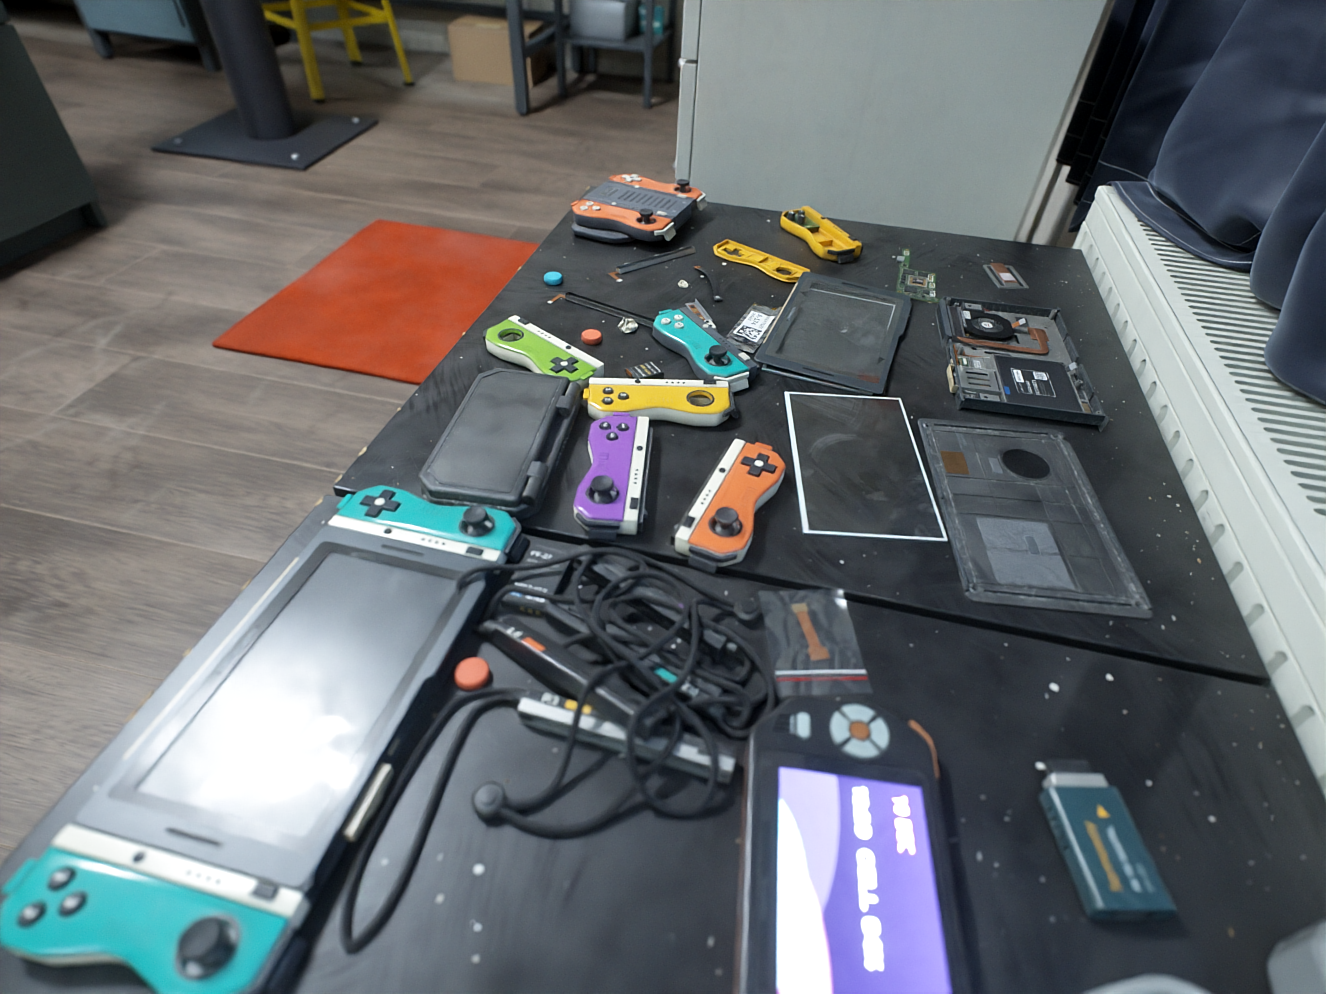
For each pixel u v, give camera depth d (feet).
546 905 0.966
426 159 7.040
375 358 4.462
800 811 1.016
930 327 2.132
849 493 1.573
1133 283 2.157
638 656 1.174
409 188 6.502
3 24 4.759
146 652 2.925
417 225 5.873
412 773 1.089
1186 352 1.790
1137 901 0.965
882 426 1.750
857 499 1.561
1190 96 2.216
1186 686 1.263
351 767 1.042
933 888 0.951
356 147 7.179
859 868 0.964
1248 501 1.460
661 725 1.104
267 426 3.990
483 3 9.470
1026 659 1.288
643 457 1.571
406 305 4.971
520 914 0.958
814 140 2.786
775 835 0.991
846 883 0.950
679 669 1.194
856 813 1.017
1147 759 1.160
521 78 7.865
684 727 1.161
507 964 0.917
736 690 1.151
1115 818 1.044
